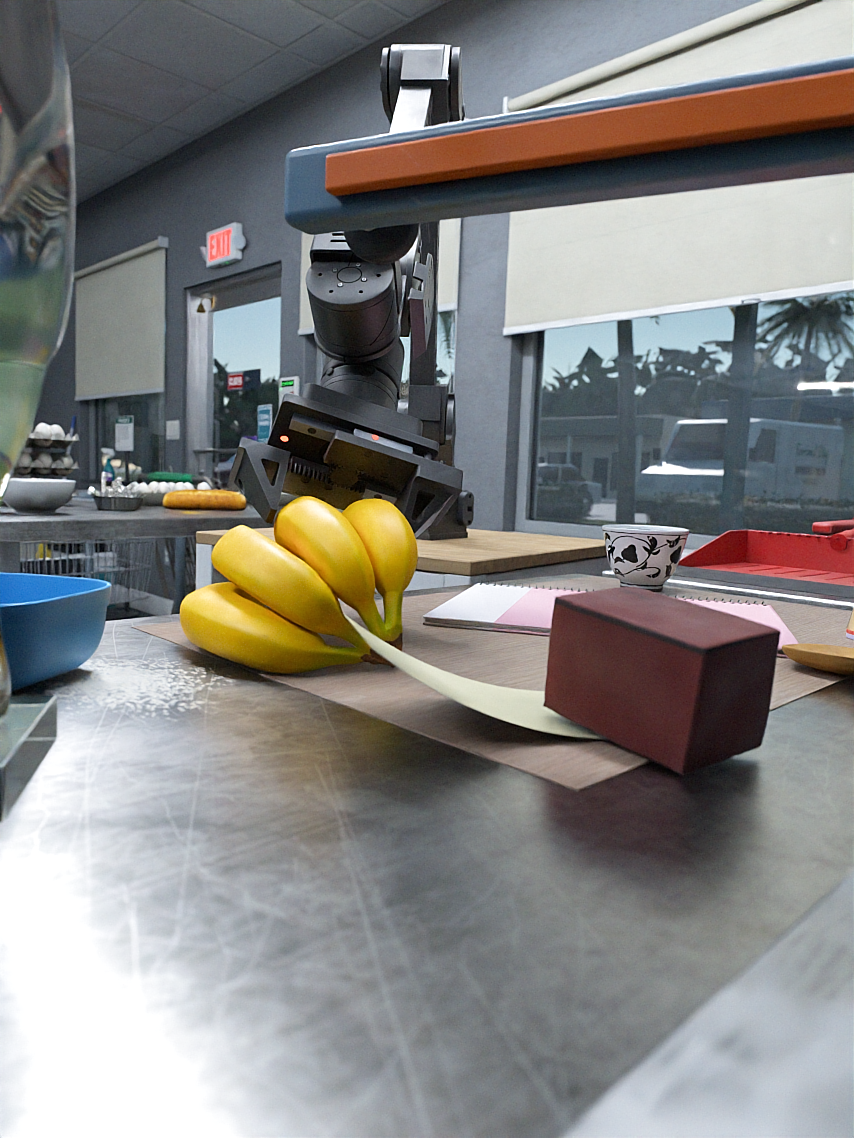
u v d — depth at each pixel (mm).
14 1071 143
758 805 275
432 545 991
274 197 4191
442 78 829
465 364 3286
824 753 331
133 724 336
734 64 2428
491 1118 137
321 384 561
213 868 218
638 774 300
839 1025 148
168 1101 138
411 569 447
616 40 2724
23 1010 159
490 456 3212
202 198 4711
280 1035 155
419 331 599
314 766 296
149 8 3401
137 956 178
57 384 6451
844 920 185
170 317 5055
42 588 437
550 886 215
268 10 3384
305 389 521
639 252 2679
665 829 253
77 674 410
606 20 2748
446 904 204
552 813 262
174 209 4955
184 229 4878
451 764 303
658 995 171
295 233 4075
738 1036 145
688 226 2551
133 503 1839
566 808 267
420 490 519
